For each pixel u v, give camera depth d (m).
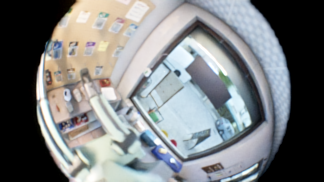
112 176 0.080
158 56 0.906
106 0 0.145
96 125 1.031
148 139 0.989
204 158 0.898
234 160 0.591
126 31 0.502
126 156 0.392
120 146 0.289
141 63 0.959
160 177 0.219
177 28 0.658
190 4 0.476
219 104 0.594
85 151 0.220
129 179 0.065
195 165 0.929
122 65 0.978
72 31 0.144
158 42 0.795
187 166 1.009
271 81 0.231
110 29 0.382
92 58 0.516
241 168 0.478
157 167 0.253
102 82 0.814
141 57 0.940
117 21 0.354
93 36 0.352
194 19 0.575
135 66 1.015
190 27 0.665
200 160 0.916
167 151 1.056
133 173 0.085
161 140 1.226
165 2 0.436
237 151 0.574
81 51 0.356
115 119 0.350
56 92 0.254
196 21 0.606
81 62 0.432
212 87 0.598
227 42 0.522
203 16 0.486
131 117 1.093
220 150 0.784
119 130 0.335
